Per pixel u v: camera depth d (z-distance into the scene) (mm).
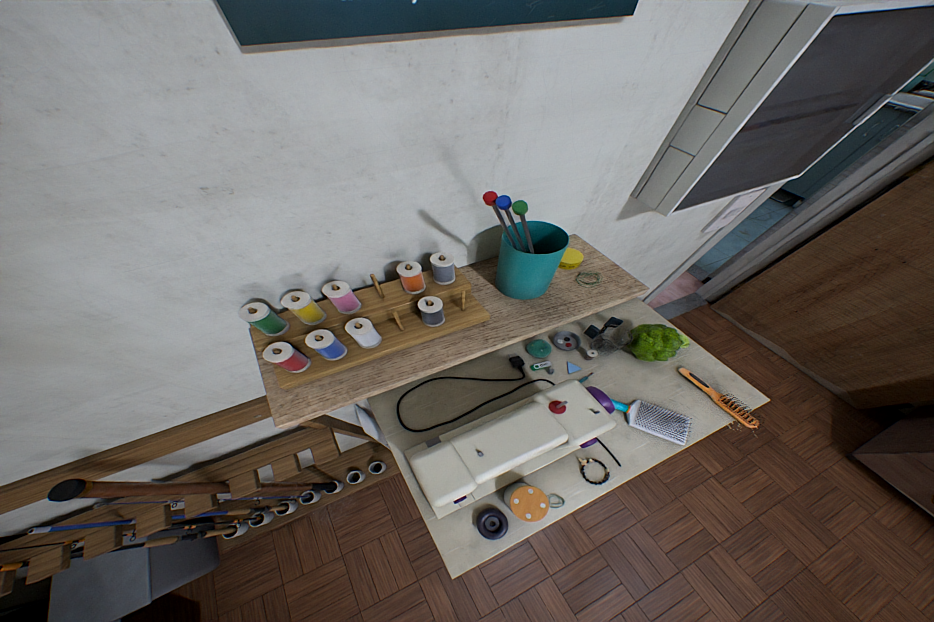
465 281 389
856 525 1237
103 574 881
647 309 1006
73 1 142
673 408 802
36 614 927
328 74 202
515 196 376
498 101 264
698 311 1908
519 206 216
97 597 852
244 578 1115
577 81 278
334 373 349
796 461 1382
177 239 256
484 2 197
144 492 521
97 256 242
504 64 241
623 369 870
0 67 150
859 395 1489
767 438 1442
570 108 299
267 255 305
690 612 1075
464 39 216
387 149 262
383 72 214
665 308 1920
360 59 202
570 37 243
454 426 766
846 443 1433
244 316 299
